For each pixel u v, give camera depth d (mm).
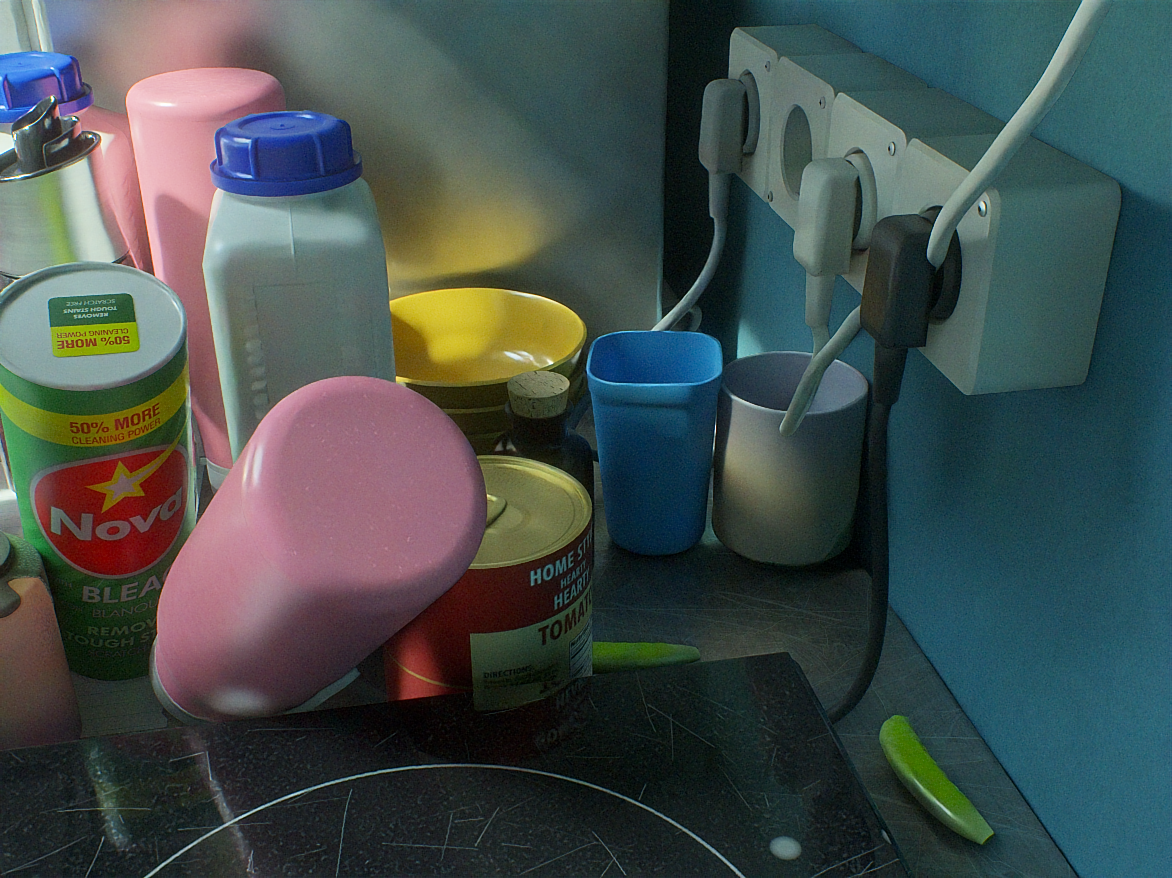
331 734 427
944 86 505
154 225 598
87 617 515
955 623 541
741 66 617
